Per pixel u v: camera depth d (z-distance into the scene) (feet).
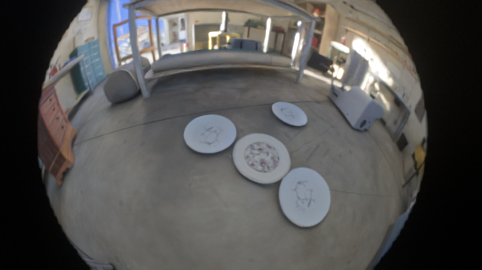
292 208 1.219
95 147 1.550
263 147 1.891
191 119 2.303
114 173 1.311
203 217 1.159
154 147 1.781
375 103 1.656
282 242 0.941
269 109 2.697
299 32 4.037
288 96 3.284
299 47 4.639
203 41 8.193
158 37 3.557
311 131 2.277
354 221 0.867
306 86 4.199
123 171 1.380
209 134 2.026
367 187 1.229
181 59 2.873
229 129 2.108
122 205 1.016
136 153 1.652
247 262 0.787
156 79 3.926
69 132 1.228
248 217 1.189
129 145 1.743
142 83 2.584
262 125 2.296
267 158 1.749
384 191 0.968
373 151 1.904
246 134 2.108
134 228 0.857
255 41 4.252
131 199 1.123
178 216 1.124
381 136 2.497
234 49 3.940
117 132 1.929
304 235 0.960
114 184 1.187
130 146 1.731
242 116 2.448
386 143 2.205
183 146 1.849
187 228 1.038
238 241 0.980
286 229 1.056
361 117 2.118
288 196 1.338
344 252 0.541
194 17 6.433
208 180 1.499
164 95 2.978
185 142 1.907
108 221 0.746
